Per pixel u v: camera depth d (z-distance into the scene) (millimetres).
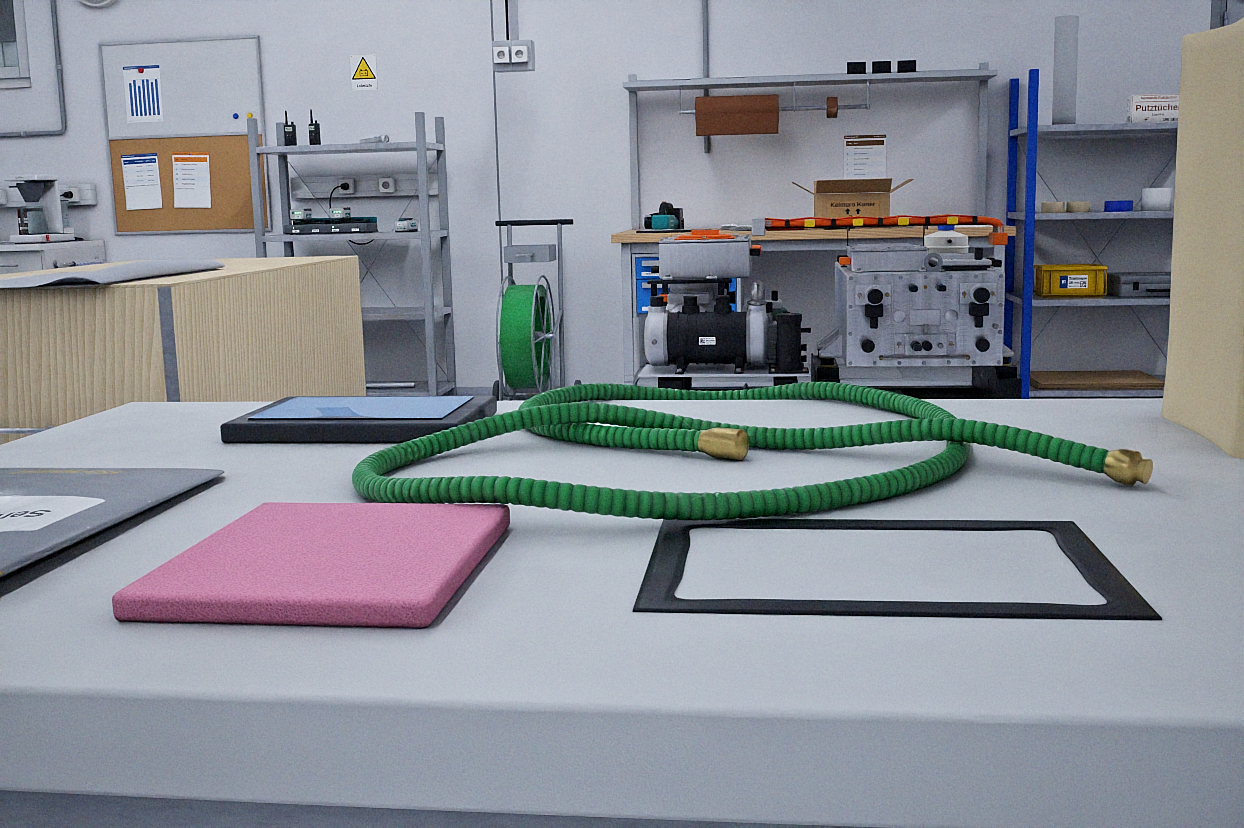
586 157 6343
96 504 625
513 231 6456
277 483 717
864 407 923
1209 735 369
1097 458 663
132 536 607
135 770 416
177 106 6547
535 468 741
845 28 6076
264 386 4016
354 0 6349
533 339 5778
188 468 738
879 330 3598
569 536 589
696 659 429
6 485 665
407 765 403
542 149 6363
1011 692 393
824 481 689
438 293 6563
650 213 6352
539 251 5996
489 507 600
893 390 4124
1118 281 5741
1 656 446
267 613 471
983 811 382
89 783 419
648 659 430
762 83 5899
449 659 434
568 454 779
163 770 415
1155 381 5741
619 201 6361
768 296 6352
